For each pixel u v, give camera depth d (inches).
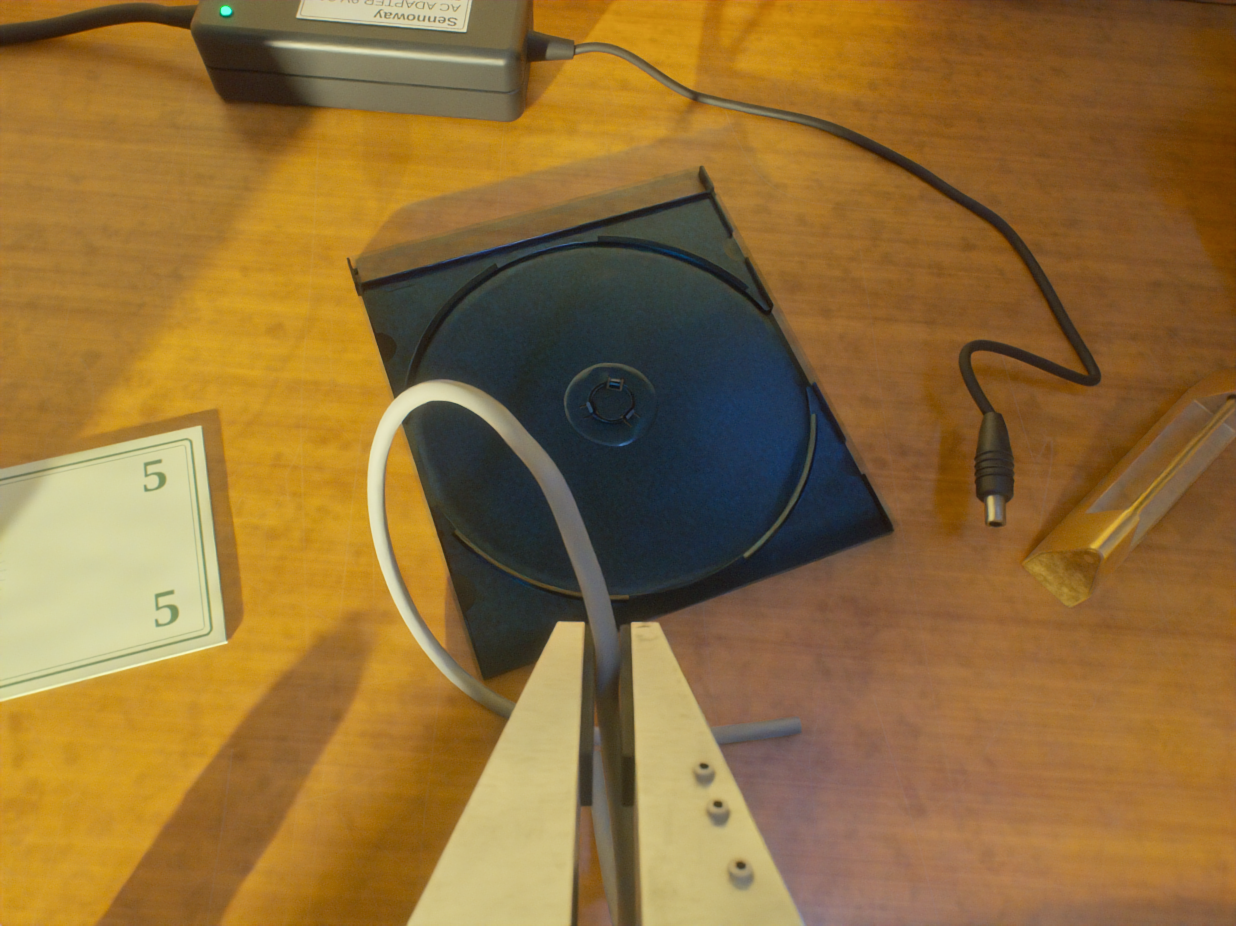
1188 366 11.49
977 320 11.65
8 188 11.82
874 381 11.18
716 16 13.86
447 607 9.70
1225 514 10.62
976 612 9.96
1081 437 10.97
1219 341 11.68
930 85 13.44
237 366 10.84
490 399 6.98
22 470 10.08
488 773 5.17
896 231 12.21
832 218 12.26
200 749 8.97
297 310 11.22
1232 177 12.93
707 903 4.35
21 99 12.48
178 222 11.71
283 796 8.82
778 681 9.53
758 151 12.71
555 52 12.46
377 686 9.31
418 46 11.66
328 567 9.83
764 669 9.58
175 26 12.50
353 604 9.67
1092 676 9.71
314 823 8.73
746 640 9.70
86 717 9.05
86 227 11.61
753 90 13.22
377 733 9.11
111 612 9.45
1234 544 10.46
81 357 10.80
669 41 13.57
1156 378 11.39
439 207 12.02
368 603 9.68
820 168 12.63
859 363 11.28
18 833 8.57
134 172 12.03
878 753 9.26
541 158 12.47
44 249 11.44
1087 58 13.84
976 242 12.20
